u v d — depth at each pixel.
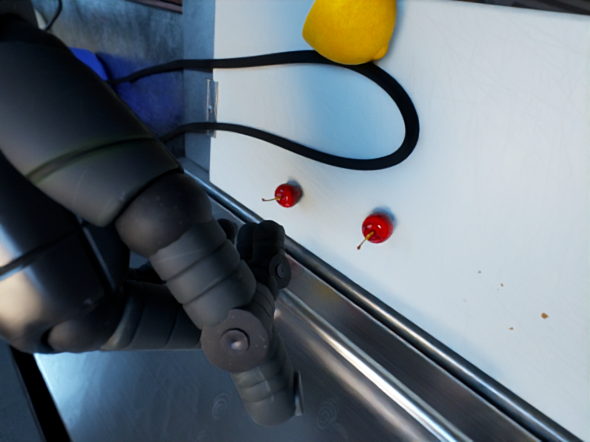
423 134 0.197
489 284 0.201
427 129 0.195
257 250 0.111
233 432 0.218
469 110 0.176
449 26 0.169
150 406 0.234
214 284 0.062
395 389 0.189
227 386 0.238
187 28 0.355
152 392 0.241
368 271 0.267
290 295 0.238
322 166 0.262
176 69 0.428
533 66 0.151
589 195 0.153
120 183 0.055
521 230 0.178
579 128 0.148
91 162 0.053
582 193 0.155
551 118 0.153
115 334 0.061
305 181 0.282
